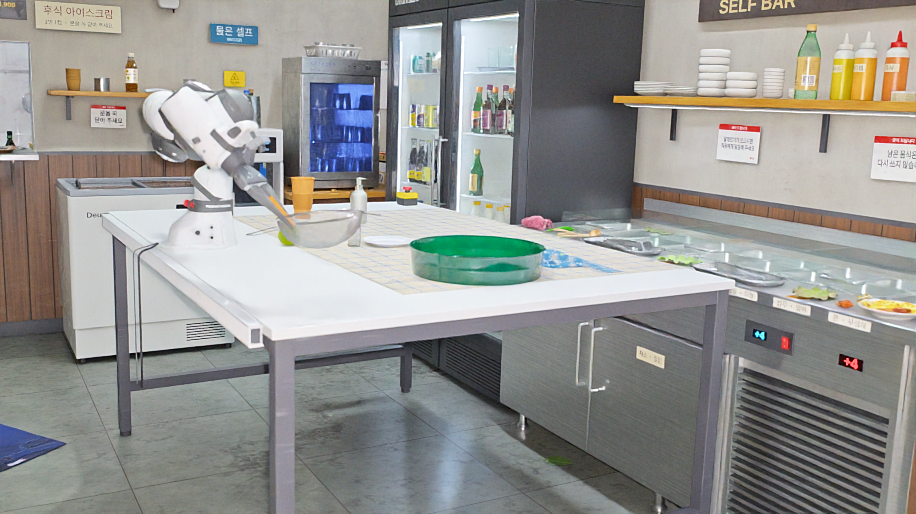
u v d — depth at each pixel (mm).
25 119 7495
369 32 5563
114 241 3361
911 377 2115
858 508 2248
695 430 2699
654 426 2860
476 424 3747
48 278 4887
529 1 3571
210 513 2884
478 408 3942
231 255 2554
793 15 3221
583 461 3396
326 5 5400
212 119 1883
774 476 2492
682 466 2757
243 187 1855
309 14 5358
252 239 2843
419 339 1956
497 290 2198
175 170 5124
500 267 2235
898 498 2163
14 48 7370
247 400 3951
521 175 3687
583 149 3817
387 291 2147
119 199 4342
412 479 3188
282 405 1817
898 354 2122
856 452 2263
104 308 4390
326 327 1827
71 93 4613
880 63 2930
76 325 4340
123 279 3399
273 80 5317
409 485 3138
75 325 4339
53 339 4806
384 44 5624
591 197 3880
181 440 3477
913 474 2136
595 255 2741
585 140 3815
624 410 2987
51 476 3120
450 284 2247
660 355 2816
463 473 3253
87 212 4280
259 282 2204
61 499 2949
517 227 3292
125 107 4926
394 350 4051
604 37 3776
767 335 2461
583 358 3171
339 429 3643
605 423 3081
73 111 4813
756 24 3371
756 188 3415
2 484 3046
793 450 2411
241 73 5206
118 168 4972
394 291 2150
